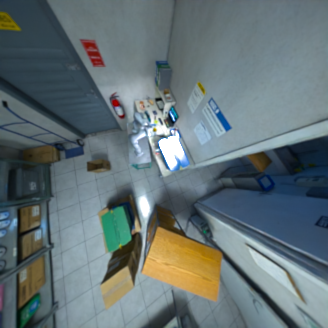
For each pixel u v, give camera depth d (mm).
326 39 325
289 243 719
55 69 1028
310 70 369
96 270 1489
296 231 780
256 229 938
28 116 1287
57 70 1041
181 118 1415
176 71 1161
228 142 806
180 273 942
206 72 788
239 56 555
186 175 2327
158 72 1221
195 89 960
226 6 538
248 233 959
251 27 475
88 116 1733
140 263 1622
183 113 1319
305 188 1382
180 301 1568
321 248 626
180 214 2007
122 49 1014
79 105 1490
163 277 907
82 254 1516
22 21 729
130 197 1797
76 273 1437
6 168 1234
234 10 513
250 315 1167
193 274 961
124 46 998
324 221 770
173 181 2211
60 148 1835
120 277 1015
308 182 1375
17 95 1048
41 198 1488
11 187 1323
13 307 983
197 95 961
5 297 986
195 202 2155
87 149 2056
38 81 1067
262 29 445
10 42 791
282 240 756
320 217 811
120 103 1627
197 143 1236
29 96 1163
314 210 894
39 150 1795
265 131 555
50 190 1698
